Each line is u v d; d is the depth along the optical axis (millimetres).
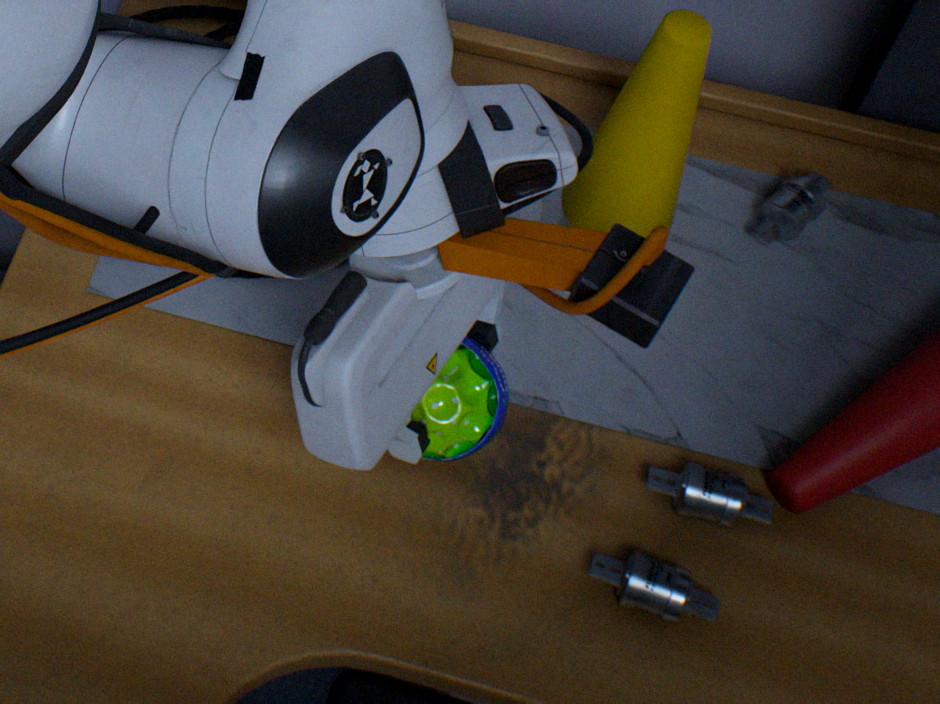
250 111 765
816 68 1379
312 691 1913
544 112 907
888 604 969
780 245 1115
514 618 954
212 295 1073
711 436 1028
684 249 1110
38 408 1021
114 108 798
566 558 977
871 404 1001
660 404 1039
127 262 1085
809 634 956
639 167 1054
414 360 919
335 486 998
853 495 1009
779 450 1024
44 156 807
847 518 1000
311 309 1070
